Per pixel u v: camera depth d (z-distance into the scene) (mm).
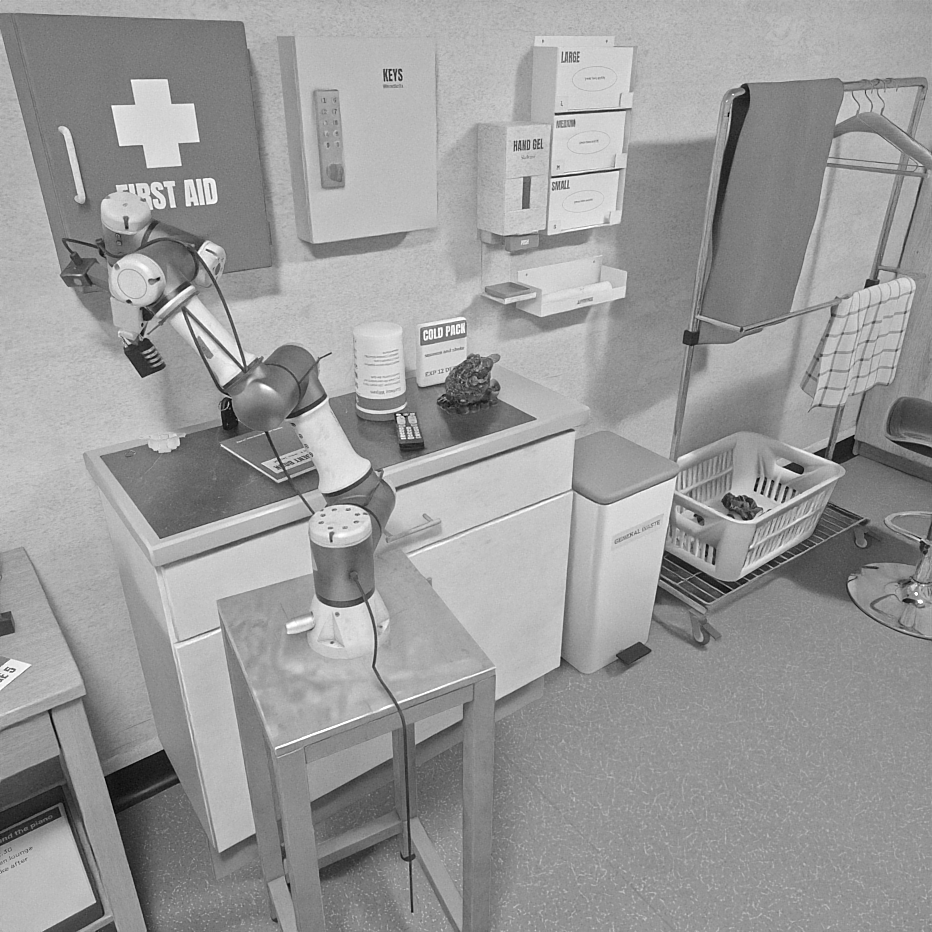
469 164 1831
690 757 2057
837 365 2340
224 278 1595
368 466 1238
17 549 1526
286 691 1129
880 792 1971
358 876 1762
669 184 2245
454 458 1578
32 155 1328
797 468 3344
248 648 1208
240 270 1478
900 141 2191
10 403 1453
